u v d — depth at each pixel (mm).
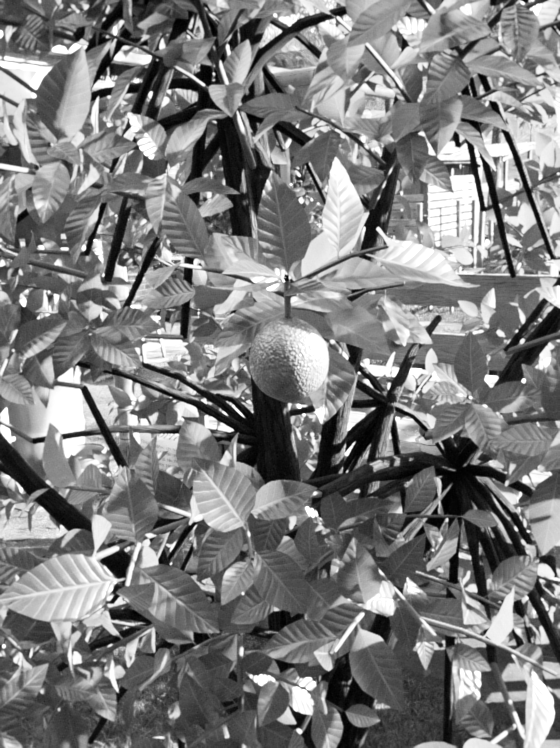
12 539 4326
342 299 608
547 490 625
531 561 781
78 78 609
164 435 3795
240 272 447
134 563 582
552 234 1633
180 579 575
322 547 874
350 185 498
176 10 934
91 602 539
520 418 816
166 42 1050
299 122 1711
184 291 664
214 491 624
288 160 11237
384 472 1181
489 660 1039
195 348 2068
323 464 1428
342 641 663
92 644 1343
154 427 1474
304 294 583
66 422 5154
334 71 640
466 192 16856
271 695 831
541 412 768
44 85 609
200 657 891
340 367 727
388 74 723
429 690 2919
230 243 555
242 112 962
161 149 679
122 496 586
